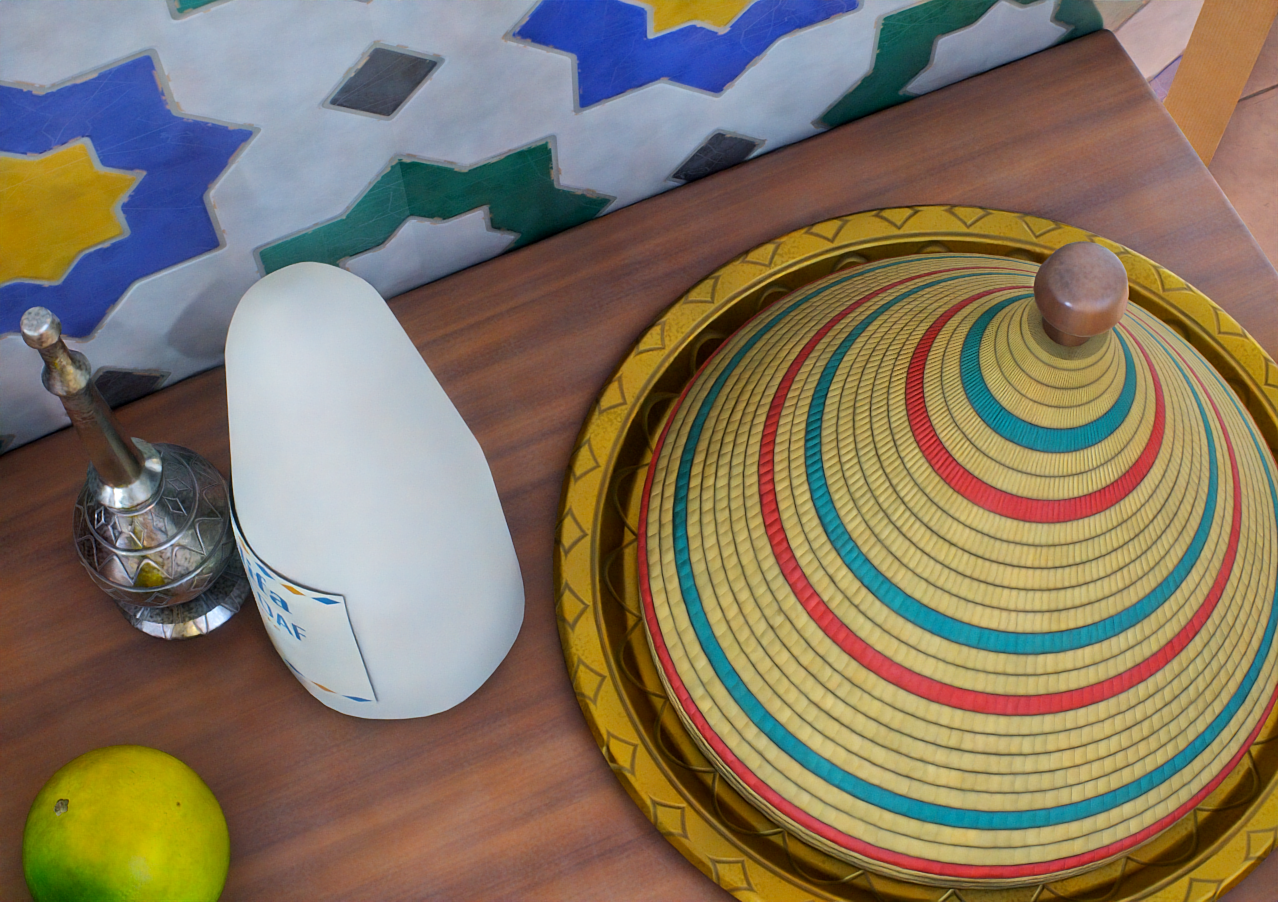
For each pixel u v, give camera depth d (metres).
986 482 0.566
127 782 0.609
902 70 0.784
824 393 0.625
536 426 0.738
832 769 0.633
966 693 0.602
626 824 0.672
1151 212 0.780
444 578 0.601
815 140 0.795
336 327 0.502
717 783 0.676
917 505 0.582
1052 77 0.809
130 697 0.691
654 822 0.662
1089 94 0.806
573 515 0.709
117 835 0.598
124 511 0.631
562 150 0.728
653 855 0.667
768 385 0.661
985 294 0.596
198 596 0.689
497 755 0.682
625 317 0.759
